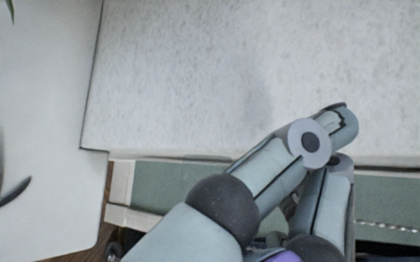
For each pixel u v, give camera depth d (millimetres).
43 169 298
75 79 334
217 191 63
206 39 249
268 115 198
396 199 654
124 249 1350
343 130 85
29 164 286
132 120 290
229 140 213
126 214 1174
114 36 345
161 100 269
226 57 231
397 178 660
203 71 244
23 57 284
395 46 159
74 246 326
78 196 332
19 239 276
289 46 199
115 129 305
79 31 340
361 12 174
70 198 324
